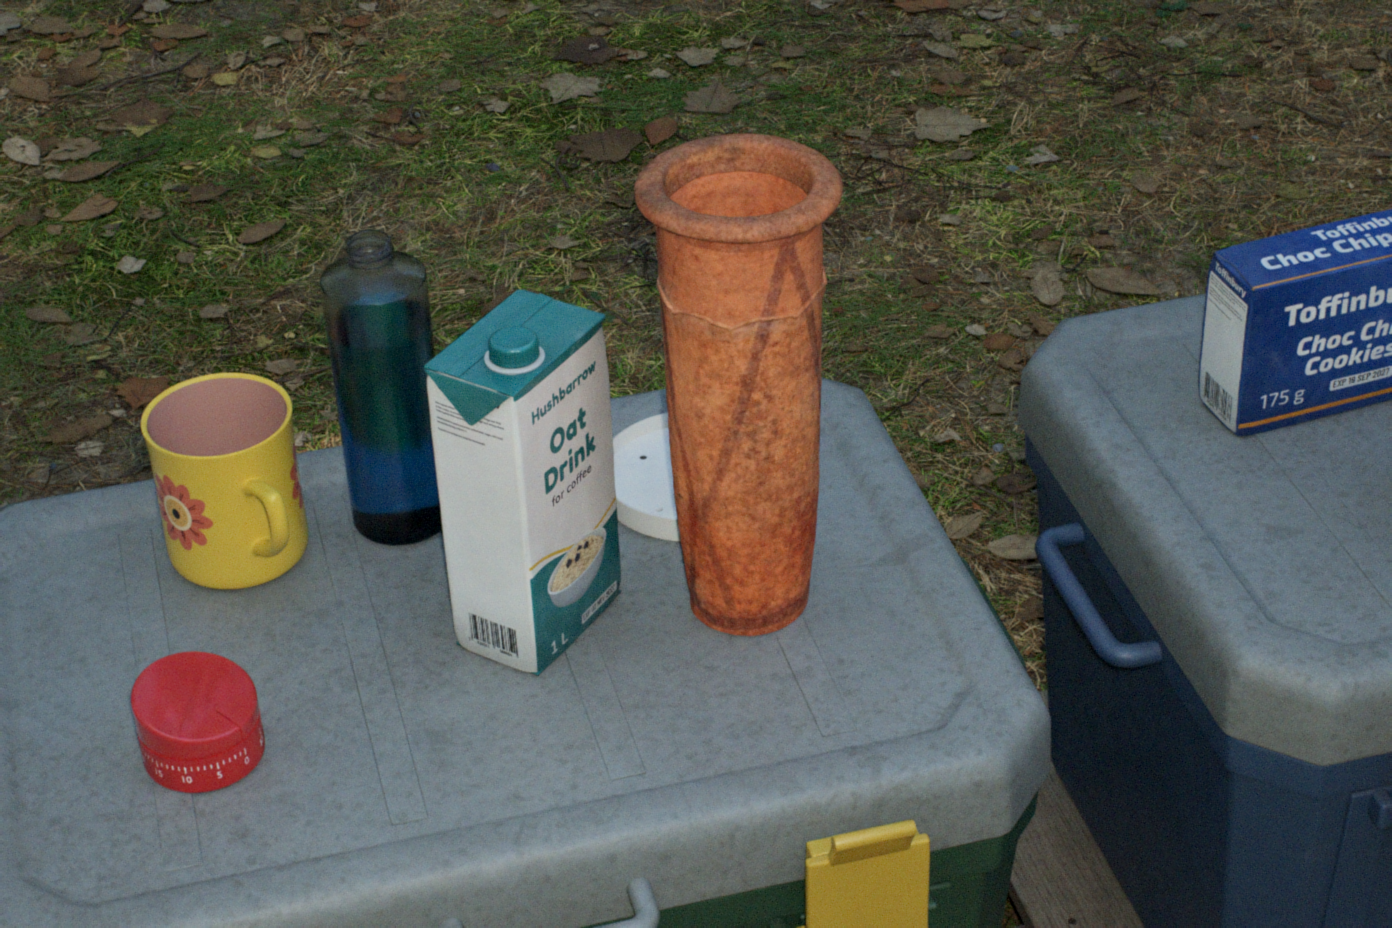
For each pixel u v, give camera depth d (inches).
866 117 116.05
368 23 125.65
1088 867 70.75
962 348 100.25
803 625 57.77
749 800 52.88
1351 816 58.01
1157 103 116.29
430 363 53.27
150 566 60.33
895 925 54.14
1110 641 60.83
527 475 53.58
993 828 54.56
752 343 52.50
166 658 54.57
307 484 62.84
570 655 57.18
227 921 50.69
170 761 53.38
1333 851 58.88
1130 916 69.20
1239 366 62.09
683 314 52.60
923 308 102.80
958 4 125.33
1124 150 112.88
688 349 53.11
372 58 122.69
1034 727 54.93
